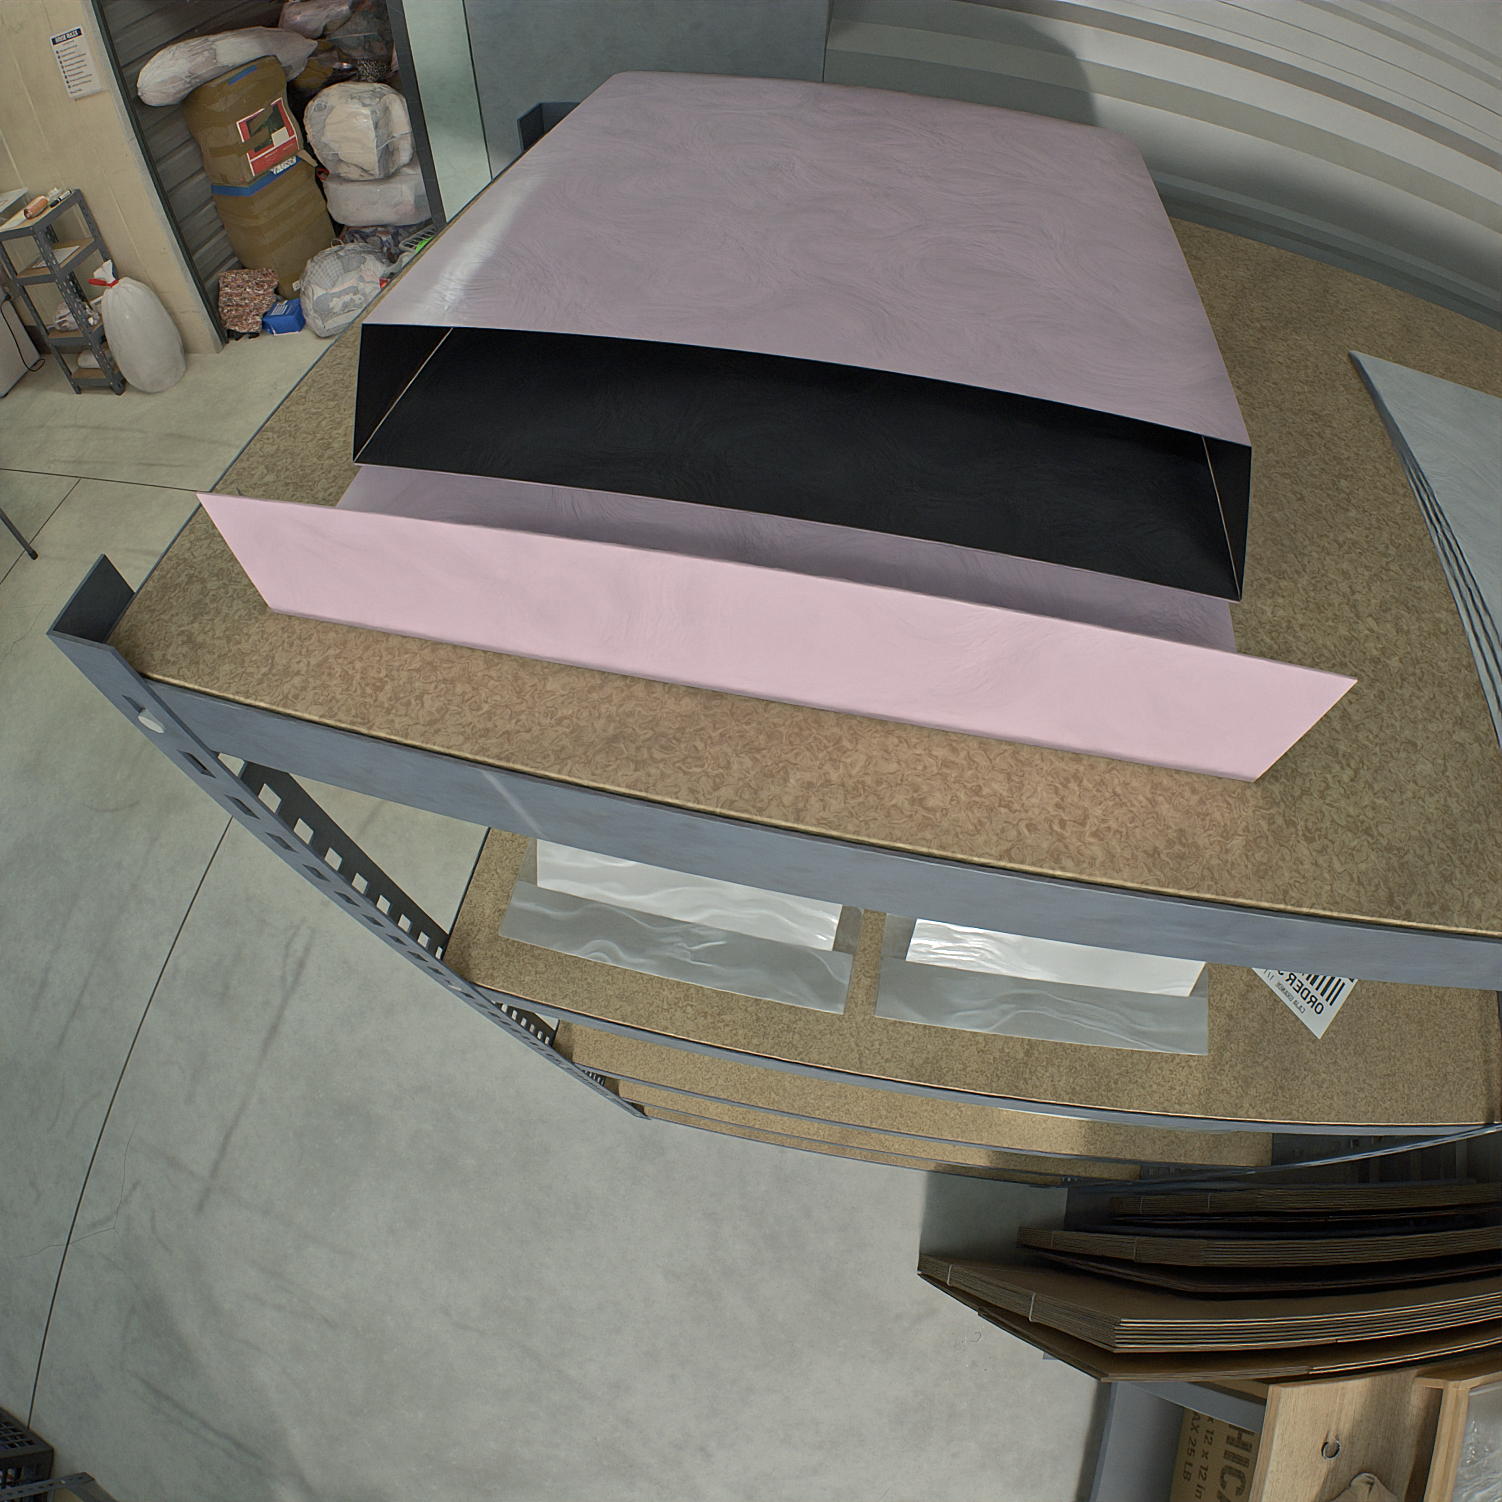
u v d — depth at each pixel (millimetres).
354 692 230
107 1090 1546
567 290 237
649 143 307
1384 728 234
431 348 316
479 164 526
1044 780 222
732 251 252
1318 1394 655
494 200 276
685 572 193
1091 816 216
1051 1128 865
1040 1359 1362
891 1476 1227
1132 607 255
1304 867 208
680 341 222
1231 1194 1111
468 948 578
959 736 229
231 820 1973
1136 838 212
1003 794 219
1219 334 358
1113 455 297
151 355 2866
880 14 412
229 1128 1545
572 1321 1396
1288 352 356
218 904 1844
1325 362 355
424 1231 1474
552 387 307
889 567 260
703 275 243
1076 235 273
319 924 1840
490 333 329
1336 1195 1025
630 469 282
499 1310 1396
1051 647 191
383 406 289
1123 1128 862
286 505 198
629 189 279
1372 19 313
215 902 1846
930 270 250
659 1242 1501
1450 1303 605
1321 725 234
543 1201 1534
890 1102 883
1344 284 411
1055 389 216
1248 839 212
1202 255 407
